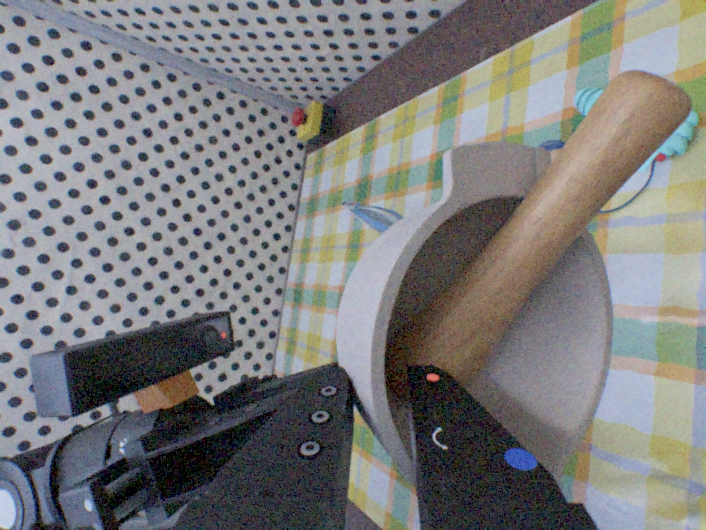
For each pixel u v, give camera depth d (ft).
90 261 2.583
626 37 1.286
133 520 2.678
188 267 2.881
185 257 2.872
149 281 2.754
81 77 2.563
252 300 3.116
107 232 2.631
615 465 1.123
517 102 1.607
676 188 1.109
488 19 1.819
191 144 2.896
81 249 2.559
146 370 0.740
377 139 2.438
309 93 3.060
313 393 0.494
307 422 0.442
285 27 2.342
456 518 0.292
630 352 1.137
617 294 1.185
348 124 2.788
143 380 0.732
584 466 1.190
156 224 2.778
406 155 2.168
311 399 0.482
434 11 2.061
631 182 1.207
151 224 2.762
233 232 3.044
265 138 3.174
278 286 3.223
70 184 2.531
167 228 2.813
